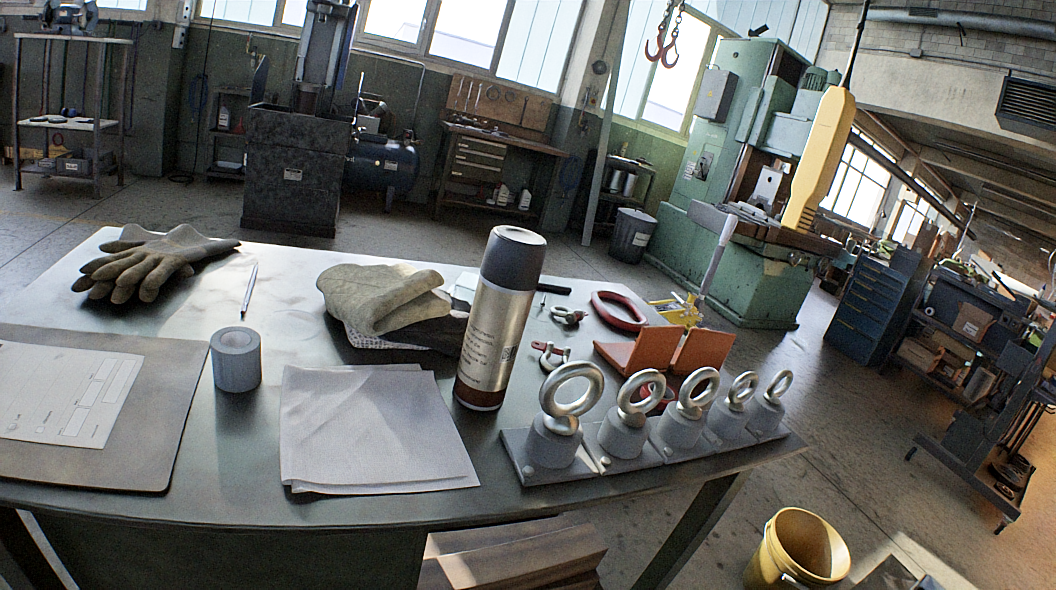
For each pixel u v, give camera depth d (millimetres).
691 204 3438
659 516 1402
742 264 3614
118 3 2602
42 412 260
